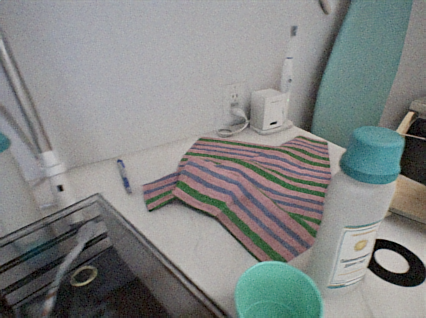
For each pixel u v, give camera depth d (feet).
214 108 2.432
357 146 0.784
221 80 2.340
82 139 1.965
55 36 1.625
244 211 1.534
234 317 1.052
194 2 1.942
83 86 1.816
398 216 1.503
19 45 1.562
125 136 2.121
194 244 1.366
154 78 2.035
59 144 1.901
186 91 2.217
